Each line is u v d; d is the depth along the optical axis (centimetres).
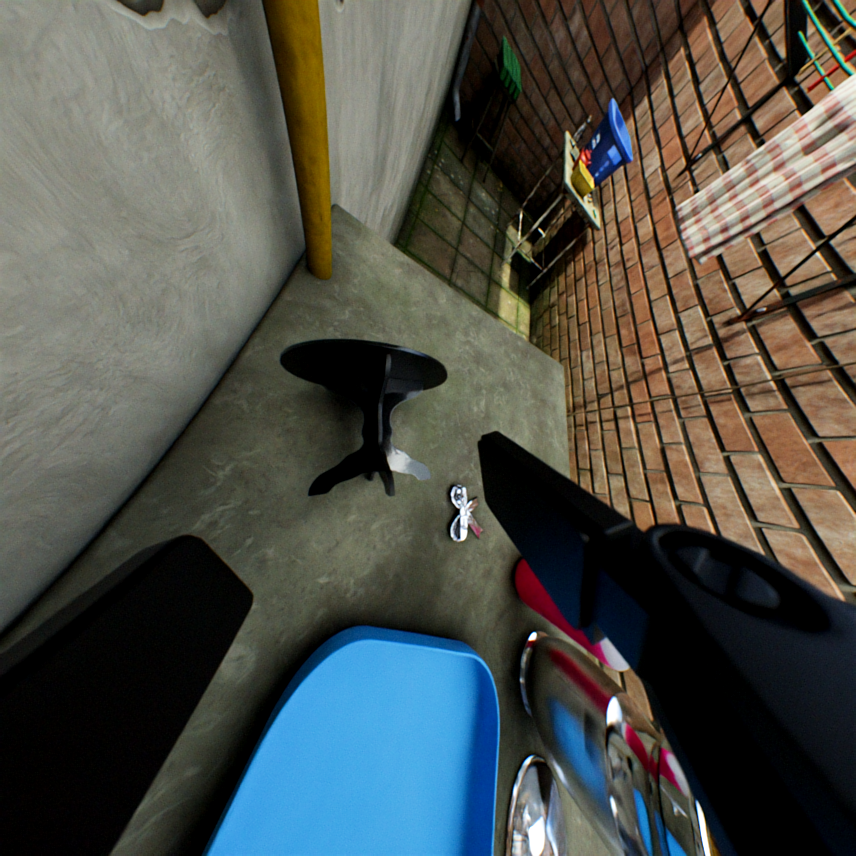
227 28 10.4
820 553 65.8
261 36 11.9
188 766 11.7
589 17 176.9
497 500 6.3
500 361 31.7
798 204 74.4
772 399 77.8
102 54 7.5
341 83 19.8
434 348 25.7
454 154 206.0
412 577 18.2
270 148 13.7
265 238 15.3
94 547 11.6
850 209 82.8
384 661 15.8
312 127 12.1
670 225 125.2
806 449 71.0
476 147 229.4
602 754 15.5
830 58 104.5
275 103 13.4
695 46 158.8
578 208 158.8
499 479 5.7
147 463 12.8
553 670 19.0
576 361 145.5
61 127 7.1
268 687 13.1
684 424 91.9
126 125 8.1
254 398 15.7
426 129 104.7
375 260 24.4
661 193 137.3
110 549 11.7
